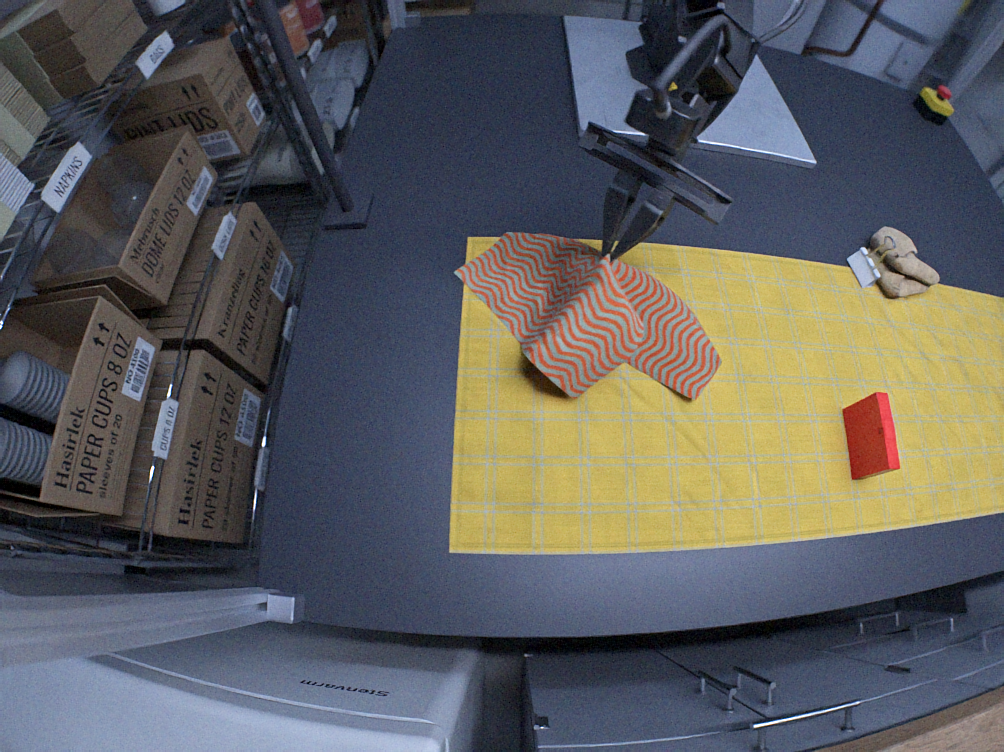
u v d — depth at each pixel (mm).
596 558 418
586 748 442
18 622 129
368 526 426
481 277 519
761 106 640
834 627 945
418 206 560
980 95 1299
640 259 532
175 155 761
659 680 705
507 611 401
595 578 412
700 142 597
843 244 558
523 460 449
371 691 457
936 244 573
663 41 588
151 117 778
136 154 809
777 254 544
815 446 454
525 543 422
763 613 396
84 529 920
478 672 790
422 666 593
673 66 216
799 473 444
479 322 500
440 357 487
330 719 349
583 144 372
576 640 1126
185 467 816
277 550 415
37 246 416
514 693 1077
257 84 1010
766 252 544
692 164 597
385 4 1658
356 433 458
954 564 402
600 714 555
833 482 440
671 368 469
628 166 365
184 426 819
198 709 324
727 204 341
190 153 810
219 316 928
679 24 473
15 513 702
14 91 397
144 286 731
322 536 422
